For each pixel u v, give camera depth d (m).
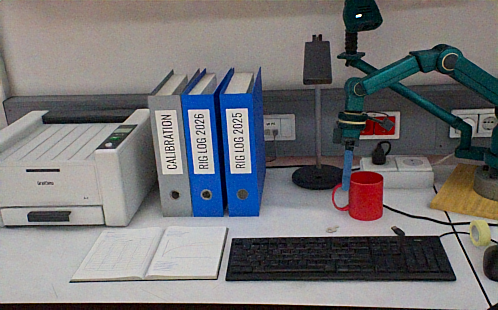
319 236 1.322
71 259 1.295
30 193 1.405
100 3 1.680
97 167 1.360
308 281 1.157
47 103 1.739
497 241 1.266
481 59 1.624
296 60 1.678
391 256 1.196
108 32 1.709
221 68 1.711
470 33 1.602
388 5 1.597
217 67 1.711
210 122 1.352
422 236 1.254
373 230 1.335
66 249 1.338
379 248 1.213
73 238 1.385
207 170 1.399
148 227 1.413
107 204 1.393
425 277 1.131
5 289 1.202
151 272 1.199
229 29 1.666
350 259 1.189
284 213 1.439
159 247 1.298
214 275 1.181
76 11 1.697
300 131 1.682
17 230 1.443
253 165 1.382
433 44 1.622
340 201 1.485
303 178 1.581
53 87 1.791
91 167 1.362
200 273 1.190
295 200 1.505
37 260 1.301
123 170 1.384
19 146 1.482
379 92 1.619
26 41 1.746
